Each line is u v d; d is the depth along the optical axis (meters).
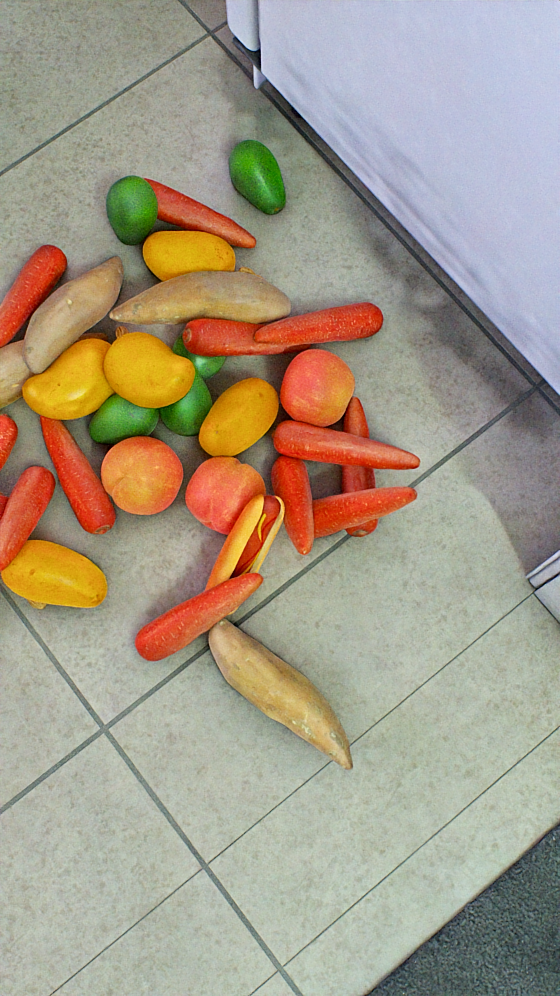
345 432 1.091
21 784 1.019
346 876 0.996
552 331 0.965
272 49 1.077
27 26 1.252
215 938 0.982
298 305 1.155
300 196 1.191
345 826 1.008
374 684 1.044
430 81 0.864
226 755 1.026
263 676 0.993
